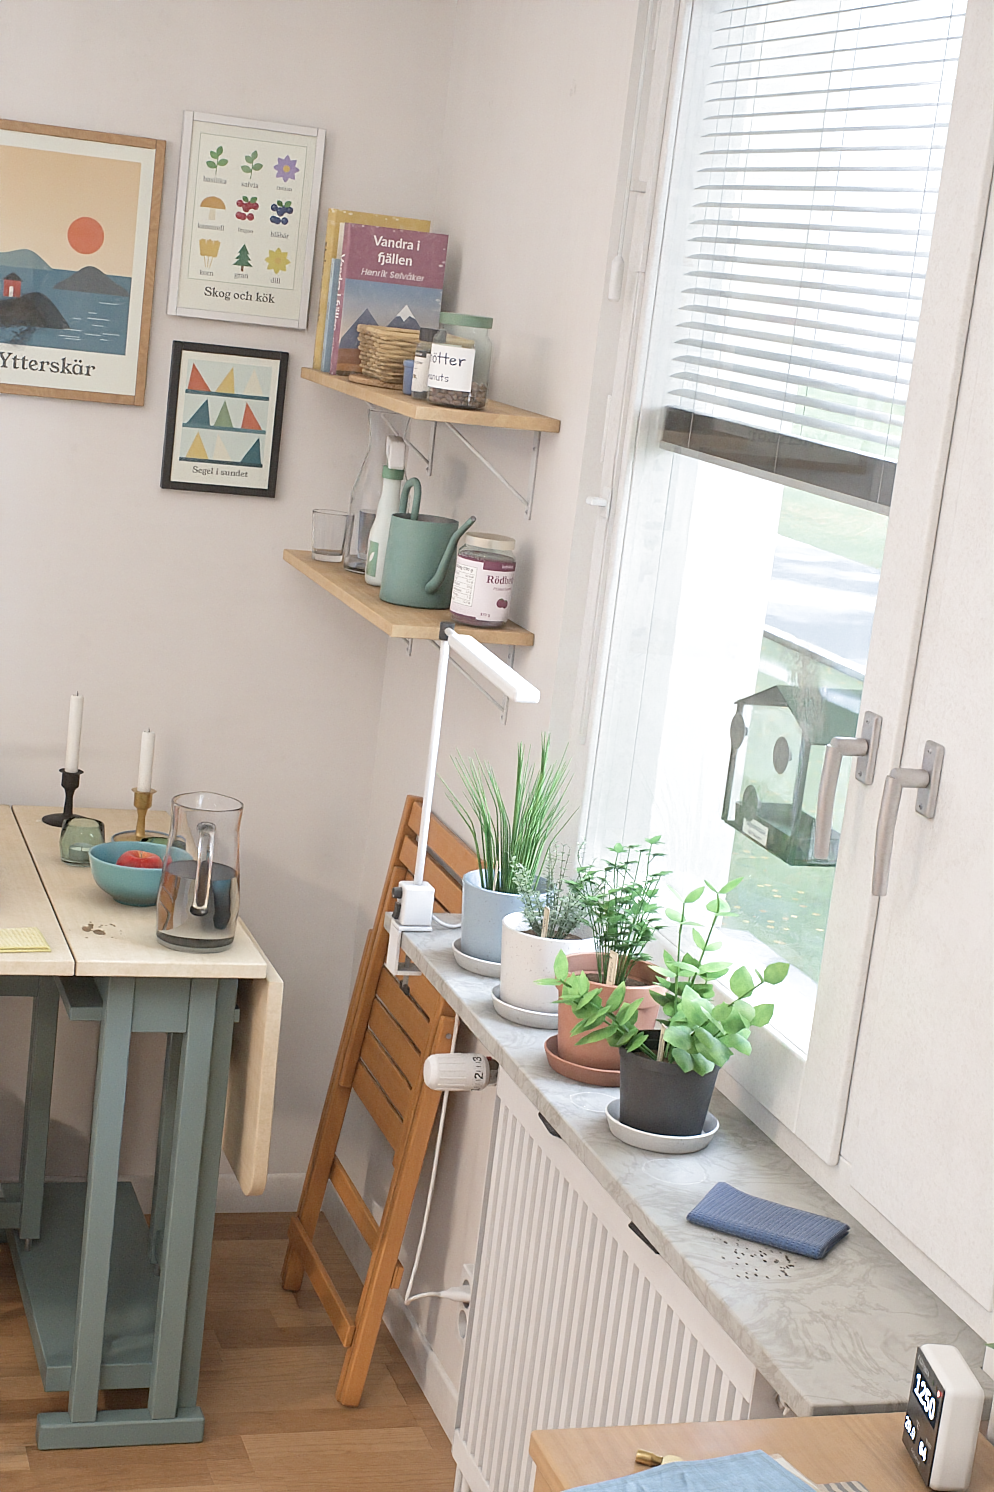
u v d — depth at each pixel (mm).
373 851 4002
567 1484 1765
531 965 2792
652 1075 2437
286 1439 3370
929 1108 2181
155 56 3643
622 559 3034
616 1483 1766
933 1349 1857
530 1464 2823
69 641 3814
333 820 4024
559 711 3183
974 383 2191
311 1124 4144
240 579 3876
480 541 3221
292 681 3944
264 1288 3846
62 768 3741
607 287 3064
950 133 2231
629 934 2621
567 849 3140
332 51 3723
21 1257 3603
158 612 3847
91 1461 3247
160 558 3828
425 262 3638
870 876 2314
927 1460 1818
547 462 3241
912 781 2185
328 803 4014
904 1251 2239
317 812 4012
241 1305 3775
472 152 3647
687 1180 2383
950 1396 1795
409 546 3343
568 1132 2502
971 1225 2099
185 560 3841
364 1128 3972
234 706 3924
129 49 3628
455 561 3387
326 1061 4125
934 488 2231
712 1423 1886
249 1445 3341
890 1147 2249
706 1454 1835
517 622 3331
